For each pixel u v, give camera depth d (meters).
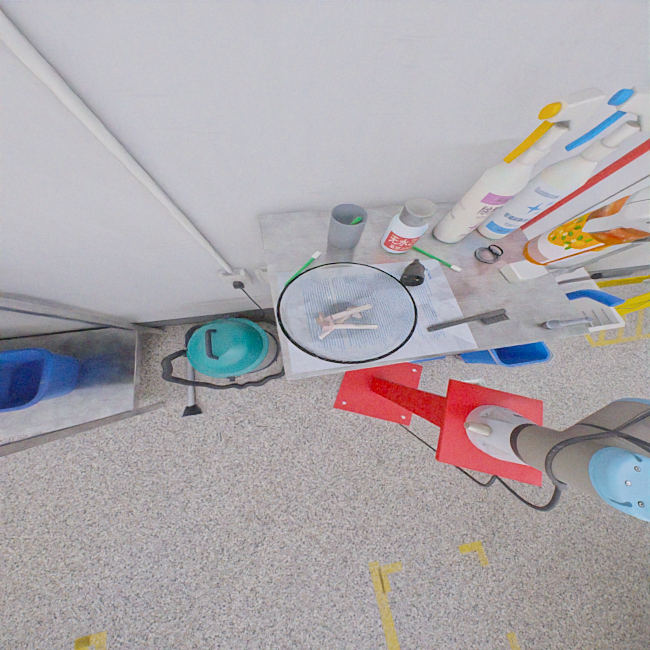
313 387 1.157
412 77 0.257
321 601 0.873
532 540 0.987
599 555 0.984
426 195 0.464
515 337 0.372
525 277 0.388
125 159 0.288
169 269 0.616
